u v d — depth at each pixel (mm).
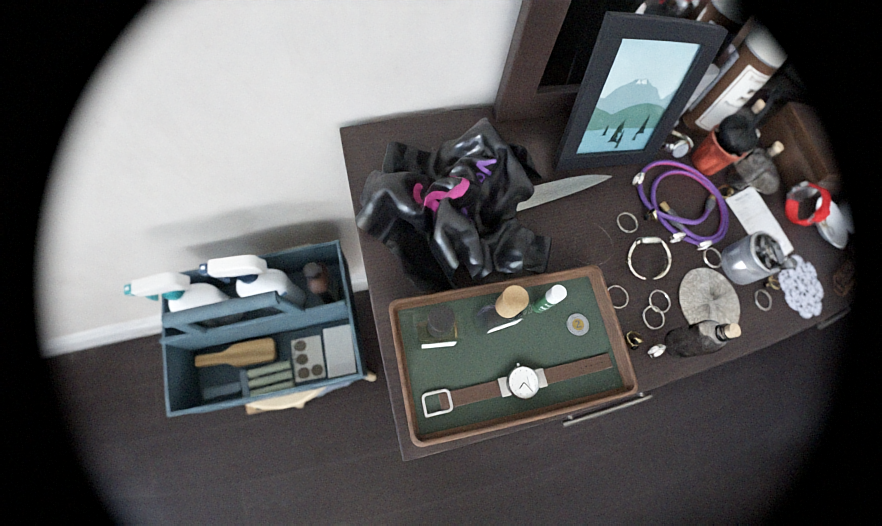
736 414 1242
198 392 701
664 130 473
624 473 1154
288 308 593
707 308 463
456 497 1097
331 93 470
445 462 1127
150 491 1012
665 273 467
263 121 483
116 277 767
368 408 1159
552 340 430
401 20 392
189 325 558
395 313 422
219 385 715
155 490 1015
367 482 1091
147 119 415
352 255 1004
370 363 1203
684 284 471
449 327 320
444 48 444
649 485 1146
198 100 417
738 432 1221
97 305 873
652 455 1178
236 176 575
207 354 694
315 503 1058
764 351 1329
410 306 429
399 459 1119
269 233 779
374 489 1086
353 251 980
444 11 393
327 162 606
